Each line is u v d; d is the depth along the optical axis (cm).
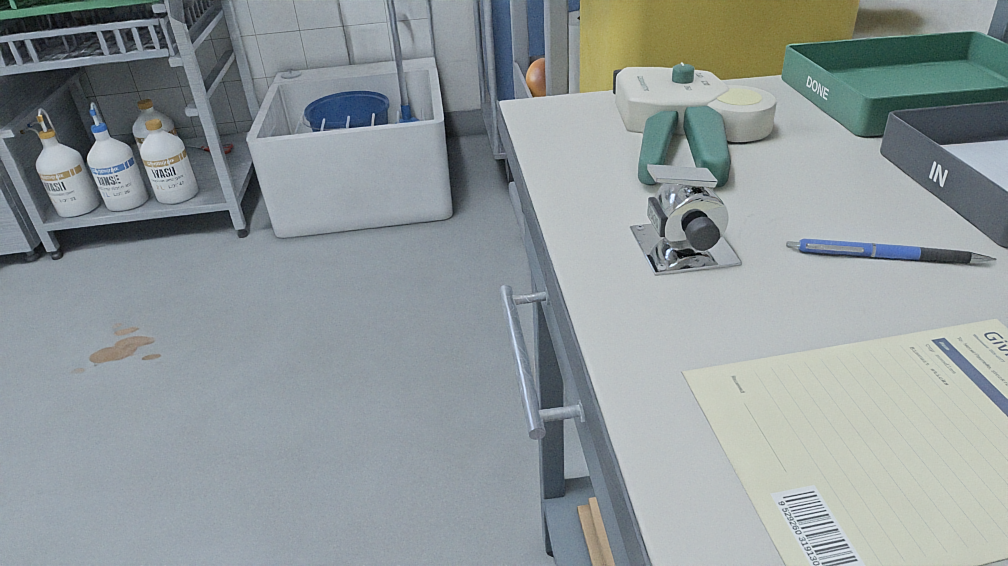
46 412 154.7
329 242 208.8
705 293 46.7
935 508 32.0
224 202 206.4
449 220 215.8
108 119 245.0
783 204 55.8
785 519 32.1
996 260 48.1
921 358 40.3
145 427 149.7
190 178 207.7
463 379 157.5
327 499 132.1
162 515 130.5
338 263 199.1
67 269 204.0
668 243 49.2
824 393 38.5
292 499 132.5
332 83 234.2
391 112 242.7
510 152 68.3
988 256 47.4
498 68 208.3
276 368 163.5
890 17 102.8
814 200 56.1
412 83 238.0
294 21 235.4
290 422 149.1
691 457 35.5
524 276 189.3
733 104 64.5
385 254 201.8
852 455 34.9
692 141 61.4
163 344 172.9
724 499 33.3
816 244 49.2
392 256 200.7
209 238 214.4
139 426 150.0
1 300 192.4
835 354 41.0
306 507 130.8
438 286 187.5
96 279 198.8
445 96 258.6
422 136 198.7
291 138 193.7
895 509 32.1
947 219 52.9
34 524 129.8
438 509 129.2
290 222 208.7
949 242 50.3
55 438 148.0
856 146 63.9
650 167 48.0
